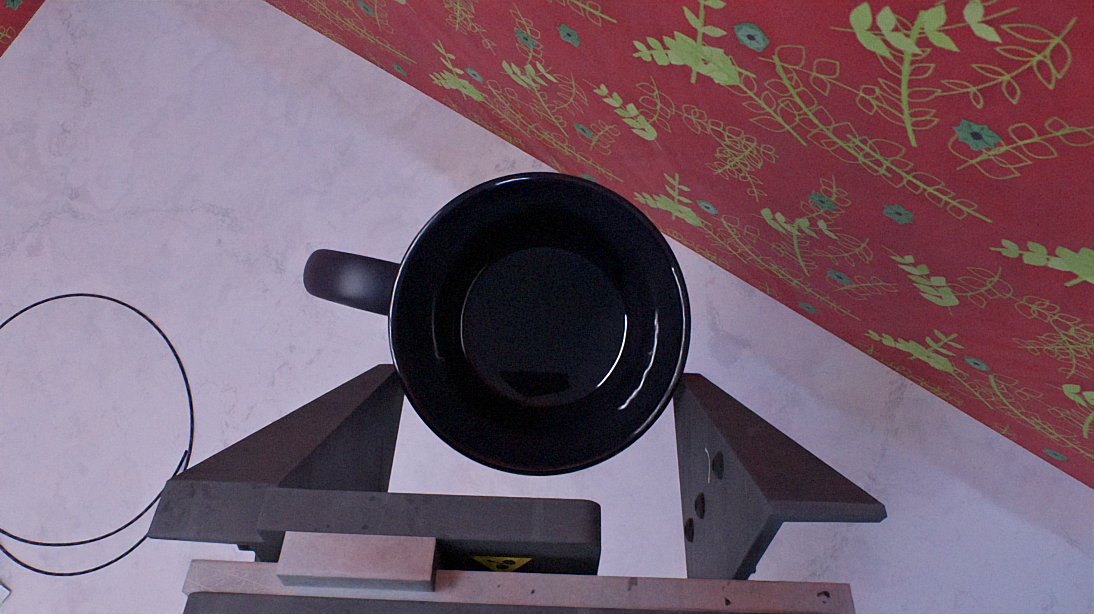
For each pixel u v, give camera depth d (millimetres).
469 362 285
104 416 598
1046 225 285
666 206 515
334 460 150
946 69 245
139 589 567
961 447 513
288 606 108
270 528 111
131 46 664
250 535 115
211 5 662
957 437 515
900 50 250
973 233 319
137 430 592
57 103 662
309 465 135
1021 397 437
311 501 113
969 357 432
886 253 383
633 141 451
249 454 134
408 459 560
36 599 576
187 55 655
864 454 521
